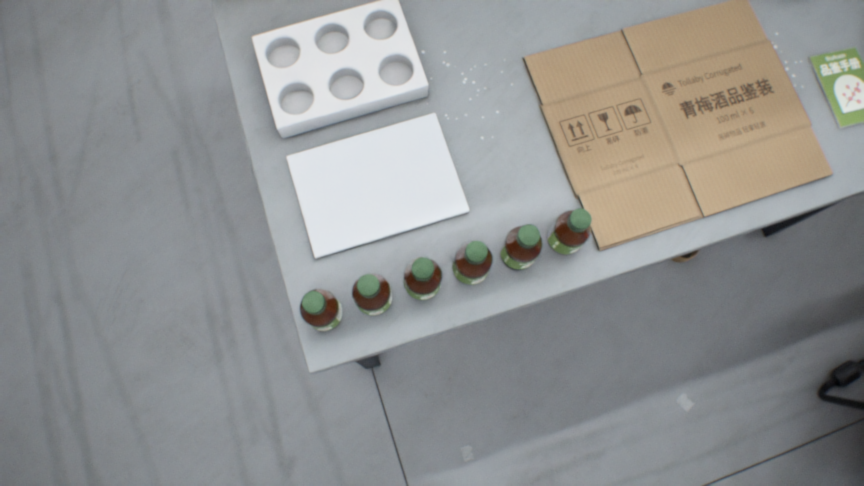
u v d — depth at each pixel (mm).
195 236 1762
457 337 1702
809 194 961
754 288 1738
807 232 1778
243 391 1663
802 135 977
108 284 1728
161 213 1777
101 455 1619
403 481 1613
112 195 1789
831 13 1040
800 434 1644
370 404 1659
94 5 1937
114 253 1748
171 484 1605
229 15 1026
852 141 983
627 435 1643
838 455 1630
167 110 1852
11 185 1794
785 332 1709
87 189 1792
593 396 1667
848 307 1727
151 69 1883
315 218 935
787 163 965
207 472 1613
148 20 1924
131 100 1859
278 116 945
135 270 1738
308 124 957
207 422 1643
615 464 1626
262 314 1712
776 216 952
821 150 971
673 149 969
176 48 1900
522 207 952
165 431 1636
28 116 1846
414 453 1630
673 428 1648
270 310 1715
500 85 999
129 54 1895
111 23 1921
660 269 1750
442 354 1691
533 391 1670
